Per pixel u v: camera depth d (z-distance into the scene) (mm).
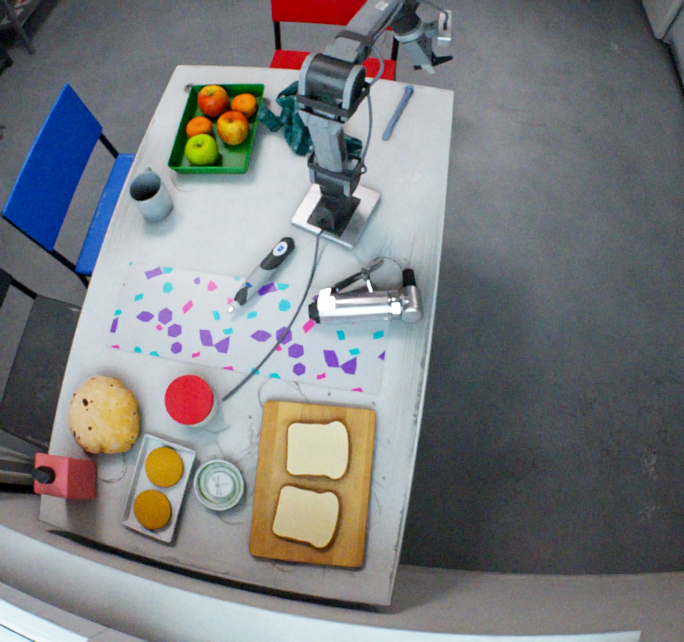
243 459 977
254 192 1143
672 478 1678
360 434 977
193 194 1142
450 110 1220
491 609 1034
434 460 1709
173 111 1216
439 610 996
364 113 1211
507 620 926
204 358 1032
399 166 1166
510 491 1678
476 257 1922
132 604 645
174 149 1136
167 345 1038
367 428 980
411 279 1048
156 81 2179
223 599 658
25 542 663
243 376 1024
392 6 752
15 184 1080
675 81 2278
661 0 2177
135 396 1008
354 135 1191
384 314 1005
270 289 1075
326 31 2270
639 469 1692
